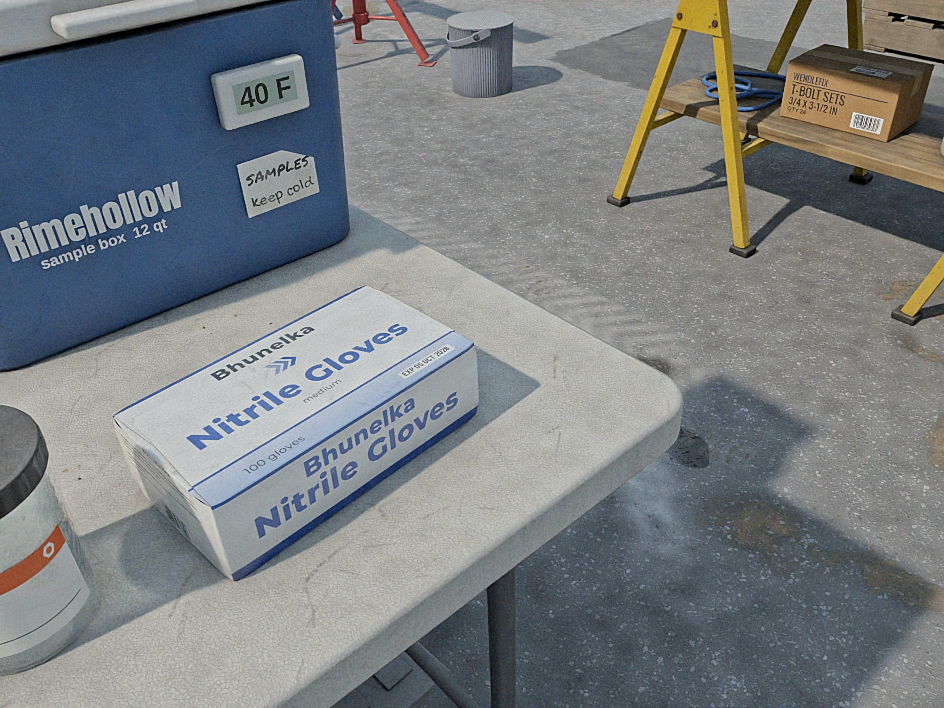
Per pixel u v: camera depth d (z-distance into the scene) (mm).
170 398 541
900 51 3619
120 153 652
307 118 745
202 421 521
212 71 669
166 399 540
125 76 627
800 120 2256
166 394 545
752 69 2614
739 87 2430
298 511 513
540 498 548
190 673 452
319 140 763
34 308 665
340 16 4366
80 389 659
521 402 628
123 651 465
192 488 475
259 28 677
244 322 729
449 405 586
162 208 695
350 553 516
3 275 637
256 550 500
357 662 472
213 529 472
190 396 542
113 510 552
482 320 719
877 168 2051
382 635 477
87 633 475
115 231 678
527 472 567
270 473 483
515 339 694
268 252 784
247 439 506
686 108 2396
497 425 608
